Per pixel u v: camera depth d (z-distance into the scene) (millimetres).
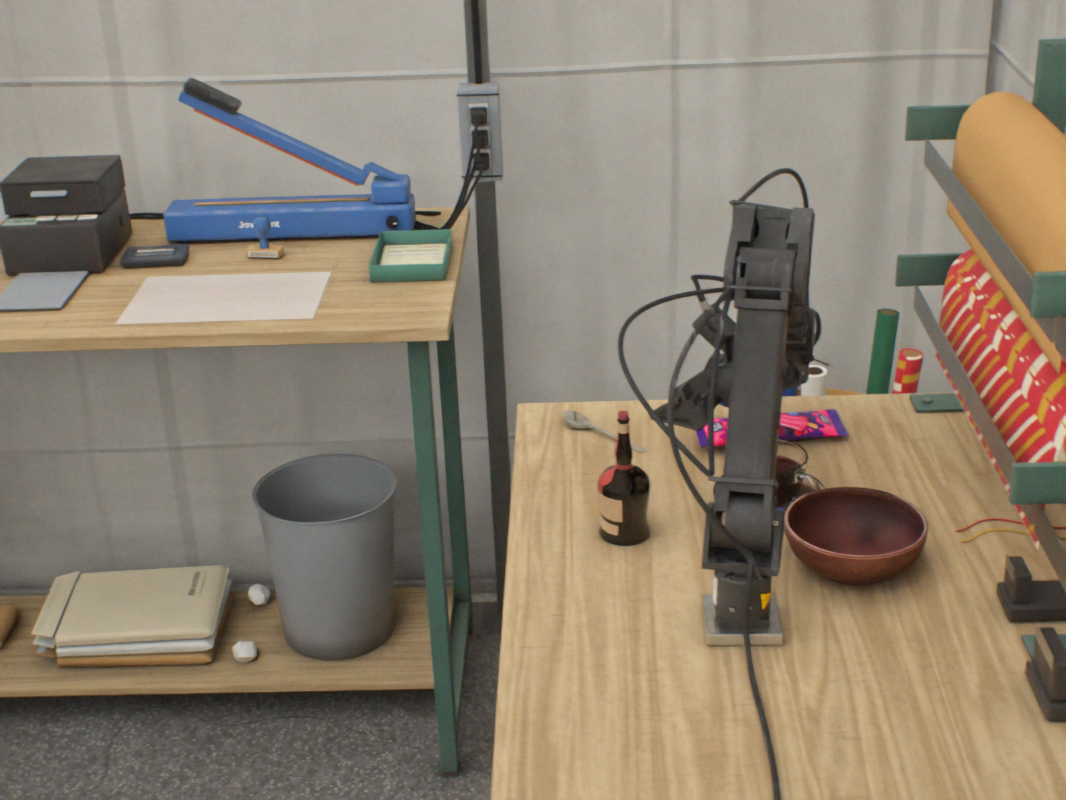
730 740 1491
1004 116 1816
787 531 1740
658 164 2924
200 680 2908
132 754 2874
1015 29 2723
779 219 1695
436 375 3126
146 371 3133
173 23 2828
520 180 2946
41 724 2968
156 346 2375
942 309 2016
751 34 2816
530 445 2071
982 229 1701
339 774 2799
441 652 2667
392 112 2895
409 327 2355
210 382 3140
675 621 1679
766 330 1627
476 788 2750
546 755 1481
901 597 1705
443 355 2917
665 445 2056
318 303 2457
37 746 2907
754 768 1452
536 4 2803
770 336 1626
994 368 1773
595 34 2822
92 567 3339
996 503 1883
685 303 3045
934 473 1958
